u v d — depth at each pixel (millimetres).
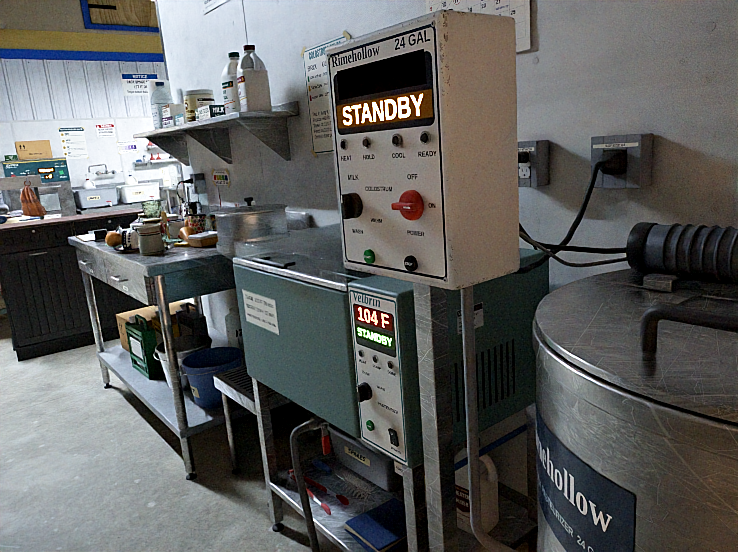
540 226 1516
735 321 511
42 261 3834
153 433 2670
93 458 2485
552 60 1394
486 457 1508
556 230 1480
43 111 7225
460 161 767
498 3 1475
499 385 1352
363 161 896
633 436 525
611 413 538
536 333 694
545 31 1393
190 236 2362
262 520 1974
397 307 1129
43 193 6684
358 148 899
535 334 694
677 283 781
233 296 3228
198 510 2058
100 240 2770
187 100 2647
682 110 1185
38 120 7179
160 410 2394
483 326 1287
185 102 2660
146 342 2711
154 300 2135
